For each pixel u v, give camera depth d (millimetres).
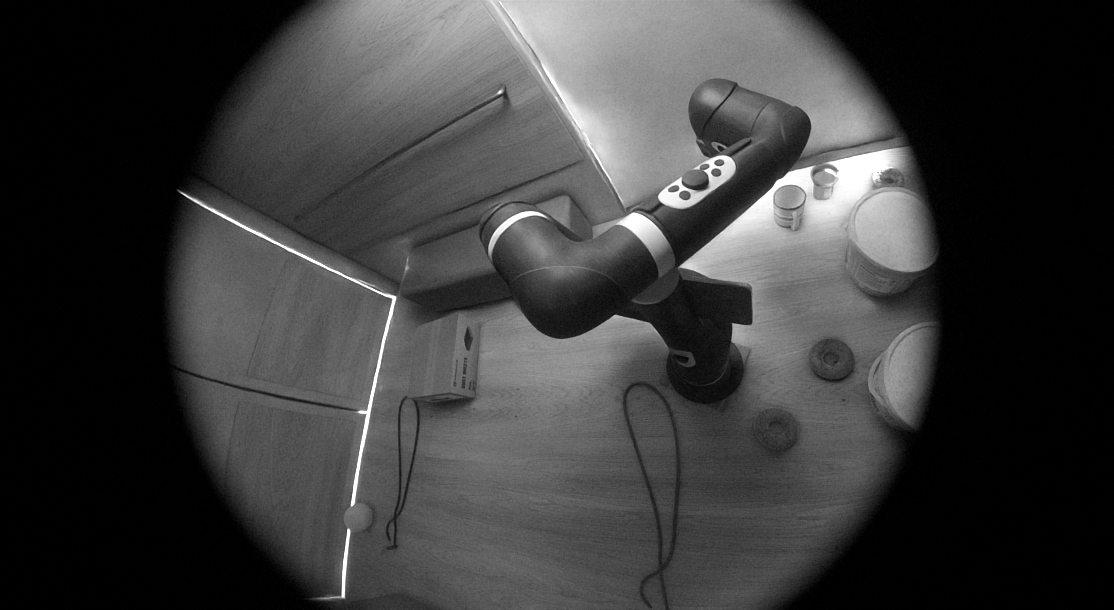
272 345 1296
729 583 719
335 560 1302
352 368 1597
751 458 812
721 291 475
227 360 1136
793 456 766
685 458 891
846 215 903
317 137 967
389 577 1198
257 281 1285
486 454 1206
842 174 947
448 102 873
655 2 674
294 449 1286
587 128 1008
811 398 794
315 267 1522
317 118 903
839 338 809
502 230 437
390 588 1175
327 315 1534
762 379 871
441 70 789
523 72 795
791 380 834
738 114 464
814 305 869
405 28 688
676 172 1154
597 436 1035
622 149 1076
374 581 1224
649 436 961
